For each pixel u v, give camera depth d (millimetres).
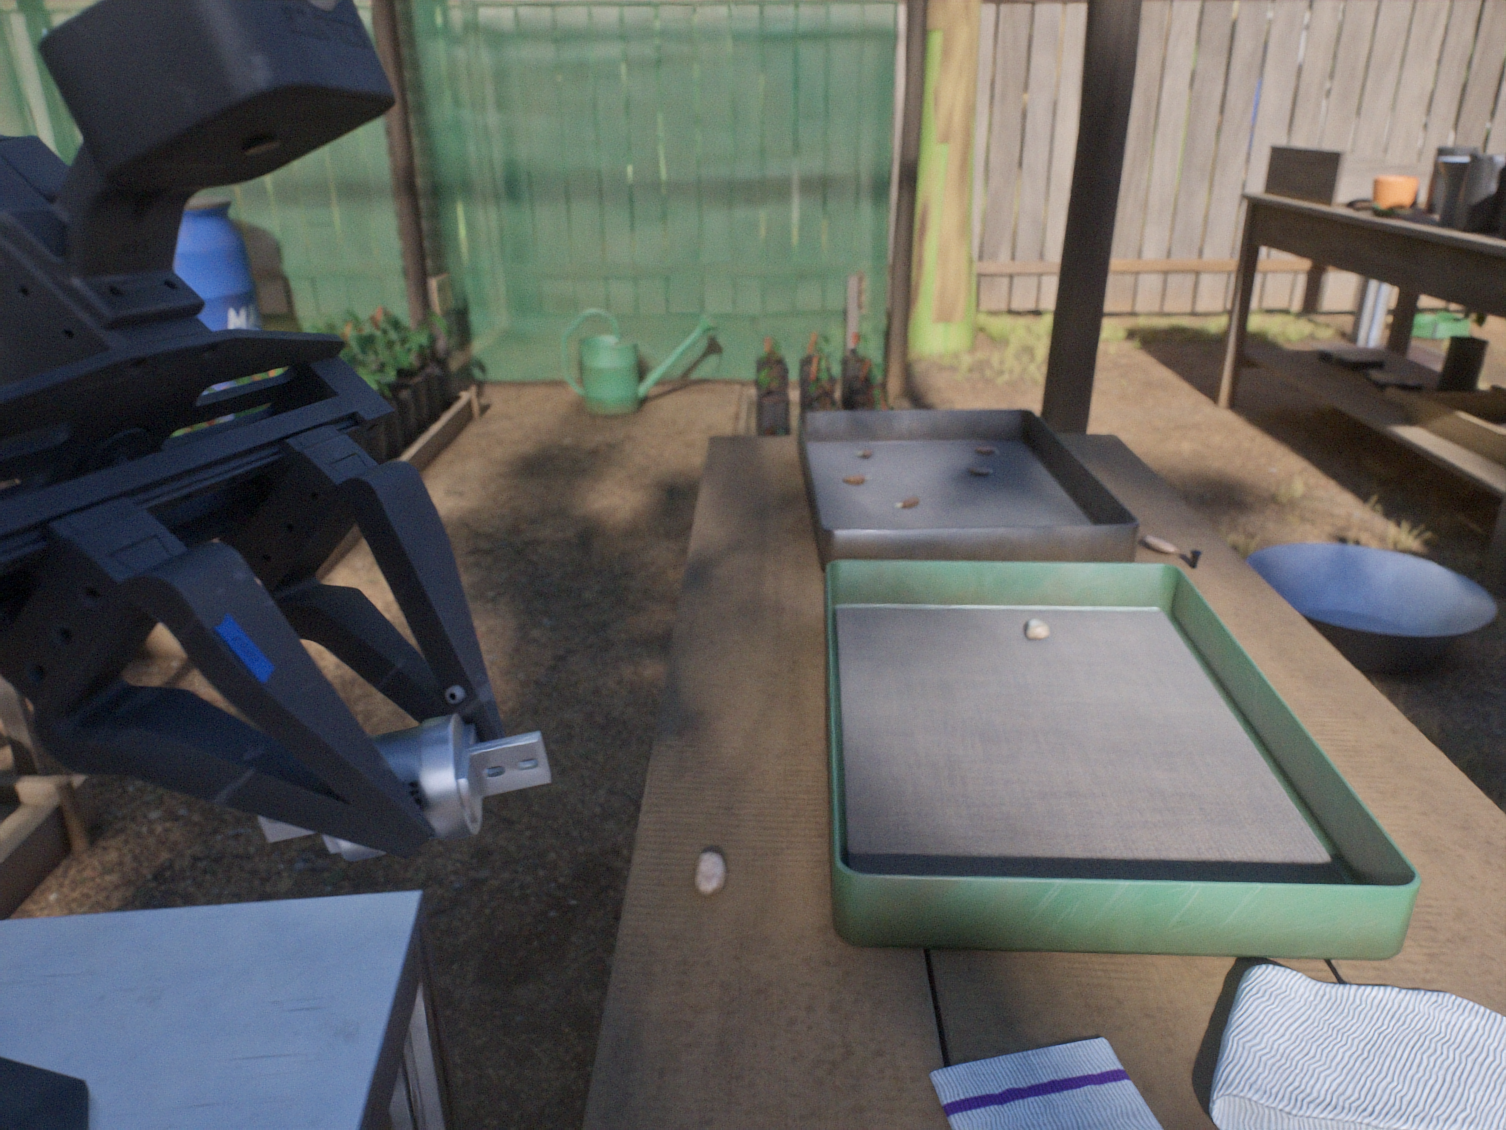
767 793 718
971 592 952
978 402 4426
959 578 947
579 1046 1432
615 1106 495
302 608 281
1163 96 5555
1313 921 561
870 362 3680
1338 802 642
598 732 2142
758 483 1294
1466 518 3175
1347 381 3800
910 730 769
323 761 223
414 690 277
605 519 3229
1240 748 744
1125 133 1710
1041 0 5391
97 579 203
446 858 1790
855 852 645
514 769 260
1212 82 5528
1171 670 846
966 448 1383
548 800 1935
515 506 3339
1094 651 876
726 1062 517
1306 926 562
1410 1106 484
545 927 1638
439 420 4060
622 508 3315
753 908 616
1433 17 5400
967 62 4818
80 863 1786
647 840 673
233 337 250
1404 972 565
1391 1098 488
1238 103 5562
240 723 234
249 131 208
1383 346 5308
